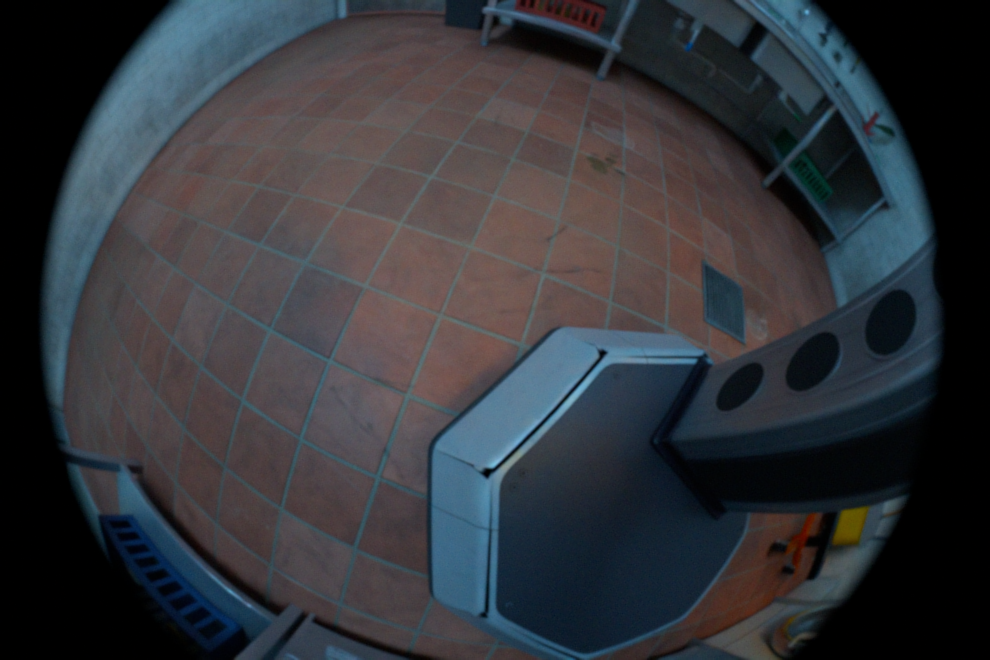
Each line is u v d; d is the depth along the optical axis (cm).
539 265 63.5
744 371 22.1
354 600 34.4
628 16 68.5
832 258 104.3
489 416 30.6
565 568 21.9
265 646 12.8
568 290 62.5
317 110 73.9
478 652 32.9
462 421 31.8
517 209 67.8
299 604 30.5
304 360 49.3
